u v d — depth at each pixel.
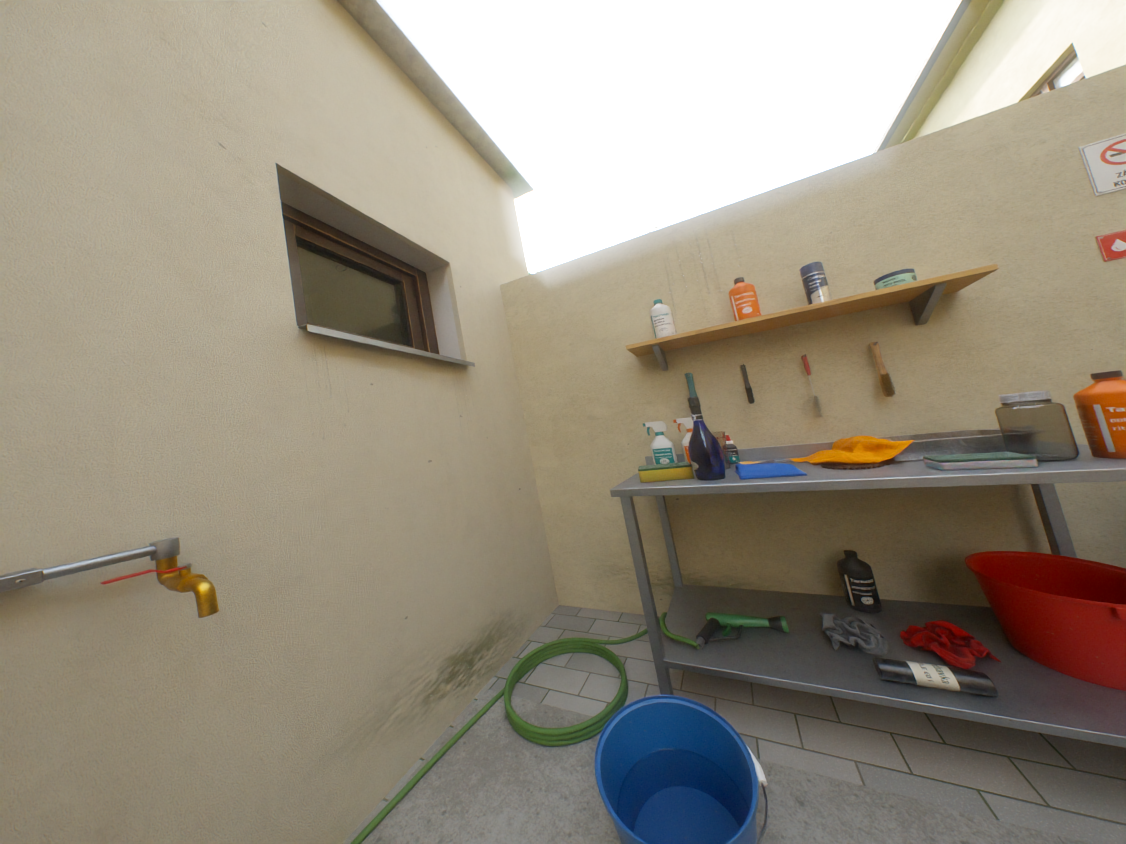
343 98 1.105
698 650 0.928
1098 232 0.922
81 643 0.486
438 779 0.813
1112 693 0.666
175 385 0.625
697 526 1.351
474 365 1.361
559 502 1.607
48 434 0.498
